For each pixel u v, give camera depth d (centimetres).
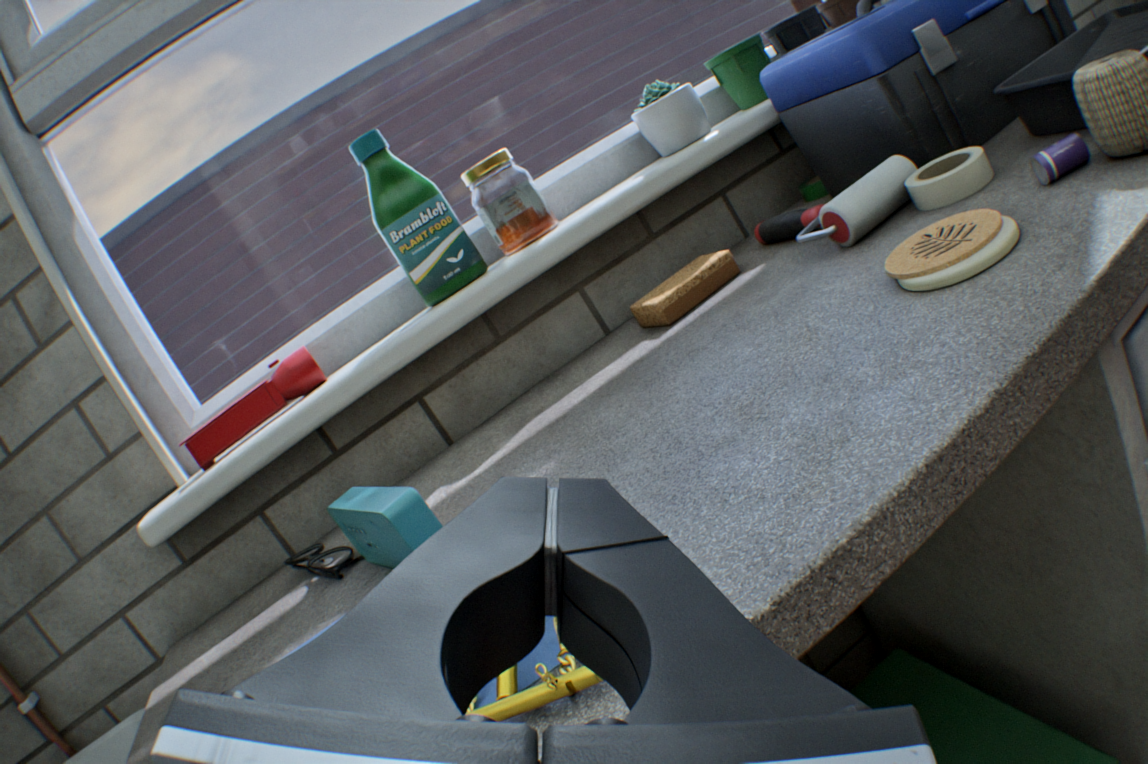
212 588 82.0
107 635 77.8
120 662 78.4
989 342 40.7
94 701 77.2
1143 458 48.6
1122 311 40.0
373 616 10.6
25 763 73.5
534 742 7.8
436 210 83.4
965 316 45.2
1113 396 44.5
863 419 42.1
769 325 64.8
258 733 7.4
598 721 8.3
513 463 70.5
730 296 79.4
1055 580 61.3
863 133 78.8
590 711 32.5
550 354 93.3
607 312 95.2
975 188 64.2
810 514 37.0
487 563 11.9
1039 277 43.4
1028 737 66.1
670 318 81.9
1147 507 47.2
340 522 66.2
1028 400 37.3
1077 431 49.4
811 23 95.4
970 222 54.5
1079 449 50.1
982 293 46.5
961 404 37.2
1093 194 48.6
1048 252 45.5
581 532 12.7
